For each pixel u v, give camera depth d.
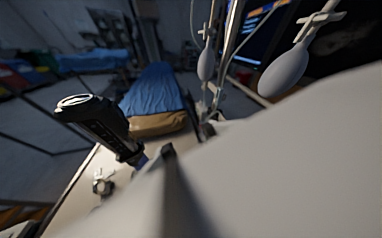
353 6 0.316
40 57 2.831
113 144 0.188
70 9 3.001
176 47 3.856
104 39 3.209
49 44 3.343
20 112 1.888
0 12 2.585
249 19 0.720
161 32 3.463
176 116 0.500
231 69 3.421
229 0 0.978
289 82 0.141
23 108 1.990
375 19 0.284
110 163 0.380
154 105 0.574
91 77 3.587
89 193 0.312
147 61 2.211
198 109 0.559
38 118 1.748
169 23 3.370
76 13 3.064
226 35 0.216
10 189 0.959
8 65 2.272
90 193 0.312
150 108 0.549
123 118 0.176
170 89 0.772
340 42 0.338
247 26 0.742
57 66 3.120
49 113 0.864
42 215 0.783
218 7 3.593
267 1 0.578
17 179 1.020
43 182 0.990
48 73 2.923
